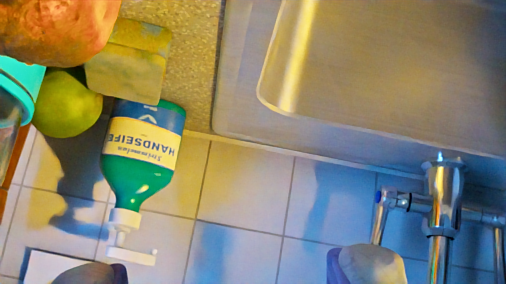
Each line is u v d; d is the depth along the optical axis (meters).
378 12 0.612
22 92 0.413
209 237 0.641
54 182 0.640
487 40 0.618
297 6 0.593
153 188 0.573
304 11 0.598
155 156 0.571
